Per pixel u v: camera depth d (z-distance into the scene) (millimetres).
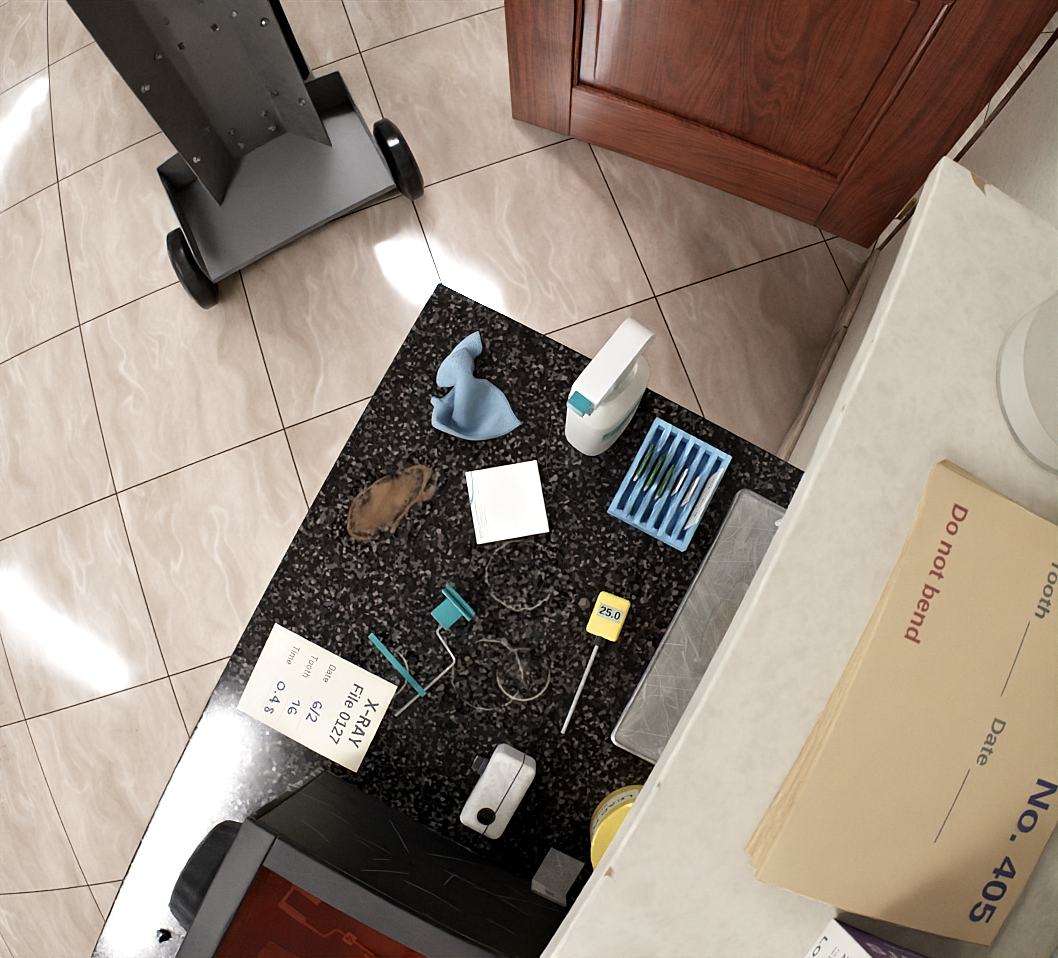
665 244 1914
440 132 1976
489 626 955
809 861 285
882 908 280
